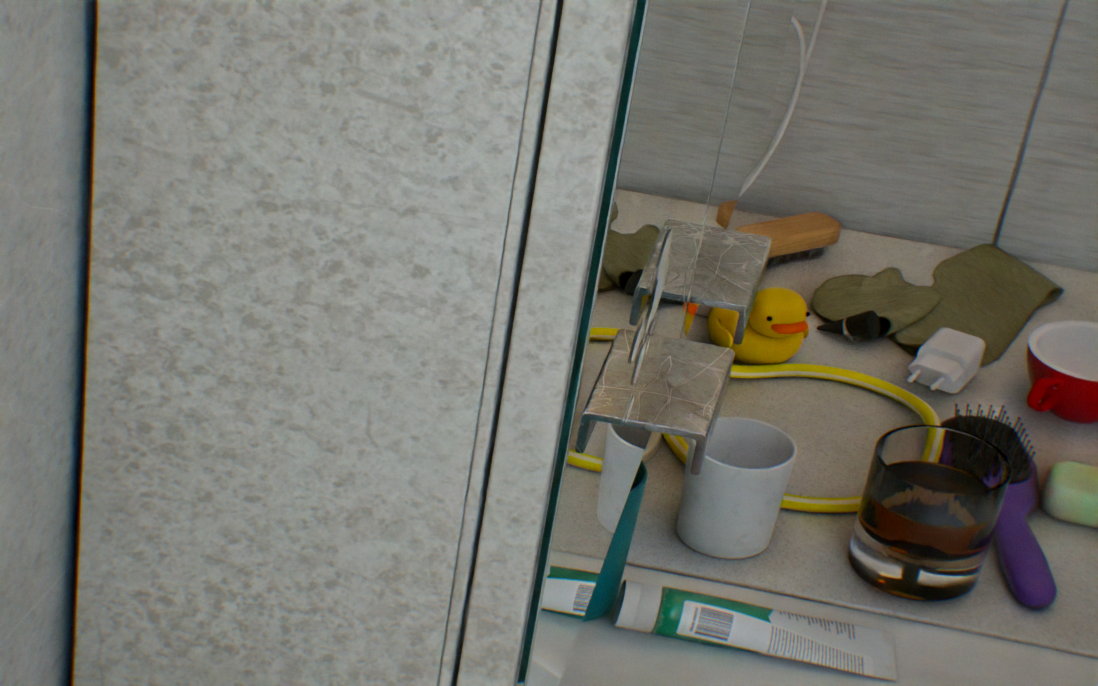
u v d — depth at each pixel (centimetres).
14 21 58.6
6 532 67.7
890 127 197.7
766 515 152.6
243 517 71.3
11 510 67.6
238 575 72.6
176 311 67.7
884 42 193.7
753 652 145.2
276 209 65.2
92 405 70.1
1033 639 150.0
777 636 144.2
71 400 70.4
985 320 188.2
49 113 62.5
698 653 144.4
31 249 63.7
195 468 70.7
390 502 70.0
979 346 177.6
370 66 62.2
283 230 65.5
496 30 60.9
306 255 65.8
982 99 194.7
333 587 72.2
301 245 65.6
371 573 71.6
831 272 193.4
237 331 67.7
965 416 170.8
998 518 159.6
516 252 64.5
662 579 151.0
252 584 72.7
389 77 62.2
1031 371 174.2
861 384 176.1
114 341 68.7
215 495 71.1
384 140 63.3
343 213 64.8
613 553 143.3
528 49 61.0
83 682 76.3
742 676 142.9
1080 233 199.7
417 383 67.4
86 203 67.2
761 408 172.1
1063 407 173.4
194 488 71.1
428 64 61.8
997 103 194.7
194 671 75.1
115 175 65.6
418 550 70.8
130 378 69.3
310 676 74.3
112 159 65.3
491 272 64.9
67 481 72.0
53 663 75.5
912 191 200.5
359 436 68.9
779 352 175.9
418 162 63.5
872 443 169.4
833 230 193.7
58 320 67.4
